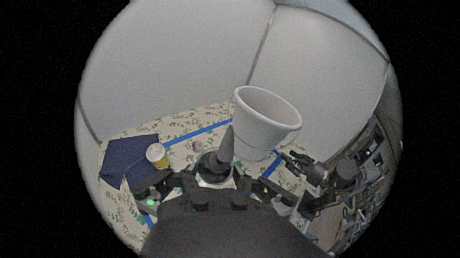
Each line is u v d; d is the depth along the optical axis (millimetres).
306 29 345
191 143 437
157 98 400
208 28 328
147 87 322
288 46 499
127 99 259
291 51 503
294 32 415
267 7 350
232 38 456
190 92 539
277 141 337
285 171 461
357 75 236
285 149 593
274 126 255
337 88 381
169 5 112
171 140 408
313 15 236
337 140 457
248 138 345
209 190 69
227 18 330
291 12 325
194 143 400
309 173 210
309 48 408
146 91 329
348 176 101
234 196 55
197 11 218
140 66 234
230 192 71
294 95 616
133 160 248
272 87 716
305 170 221
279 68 619
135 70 224
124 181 164
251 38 531
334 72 358
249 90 446
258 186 100
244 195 58
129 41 112
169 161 304
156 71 313
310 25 306
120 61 133
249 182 84
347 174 106
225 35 415
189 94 543
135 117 341
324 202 215
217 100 754
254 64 727
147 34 159
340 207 805
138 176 219
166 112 494
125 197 123
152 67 285
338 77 350
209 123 576
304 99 573
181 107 558
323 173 180
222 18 317
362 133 1667
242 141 366
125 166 207
